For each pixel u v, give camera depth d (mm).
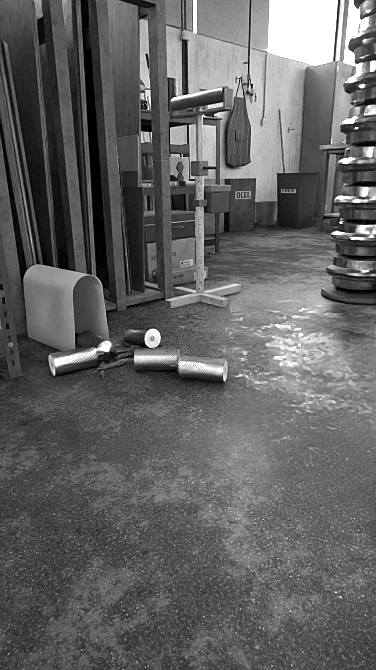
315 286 2332
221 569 648
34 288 1530
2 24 1651
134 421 1050
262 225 5412
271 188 5819
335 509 762
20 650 540
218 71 4781
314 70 5605
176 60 4401
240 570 646
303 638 549
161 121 1851
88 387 1226
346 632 556
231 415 1070
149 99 4304
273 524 731
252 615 579
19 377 1295
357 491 805
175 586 622
